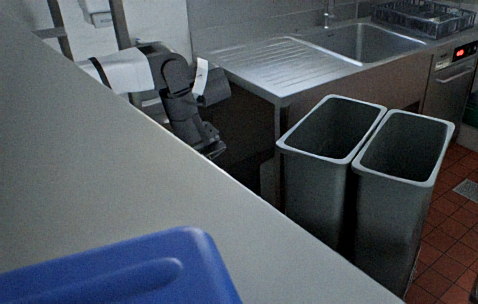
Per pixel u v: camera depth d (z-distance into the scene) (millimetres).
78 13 1689
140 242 145
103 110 290
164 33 1976
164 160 247
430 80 2696
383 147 1790
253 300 171
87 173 231
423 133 1804
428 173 1878
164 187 226
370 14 2956
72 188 220
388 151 1877
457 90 3052
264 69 2016
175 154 253
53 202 210
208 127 885
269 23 2369
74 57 1744
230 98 2410
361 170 1409
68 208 207
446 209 2730
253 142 2685
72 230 195
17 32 400
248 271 183
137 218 205
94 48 1785
